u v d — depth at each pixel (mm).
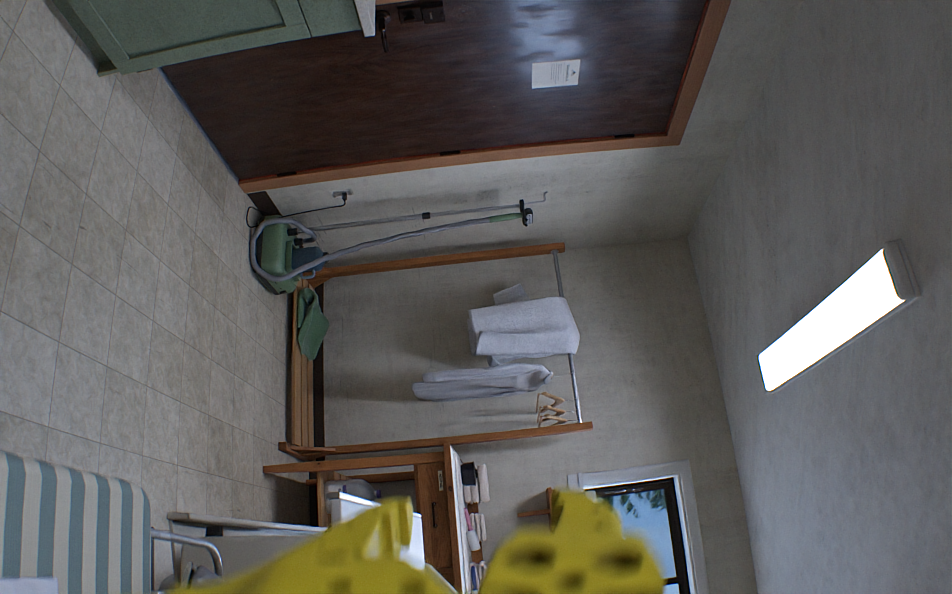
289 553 103
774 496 2803
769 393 2815
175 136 2208
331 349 3711
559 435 3439
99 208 1679
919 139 1540
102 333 1645
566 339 3333
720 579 3071
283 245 2999
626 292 3743
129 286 1820
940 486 1554
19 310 1293
